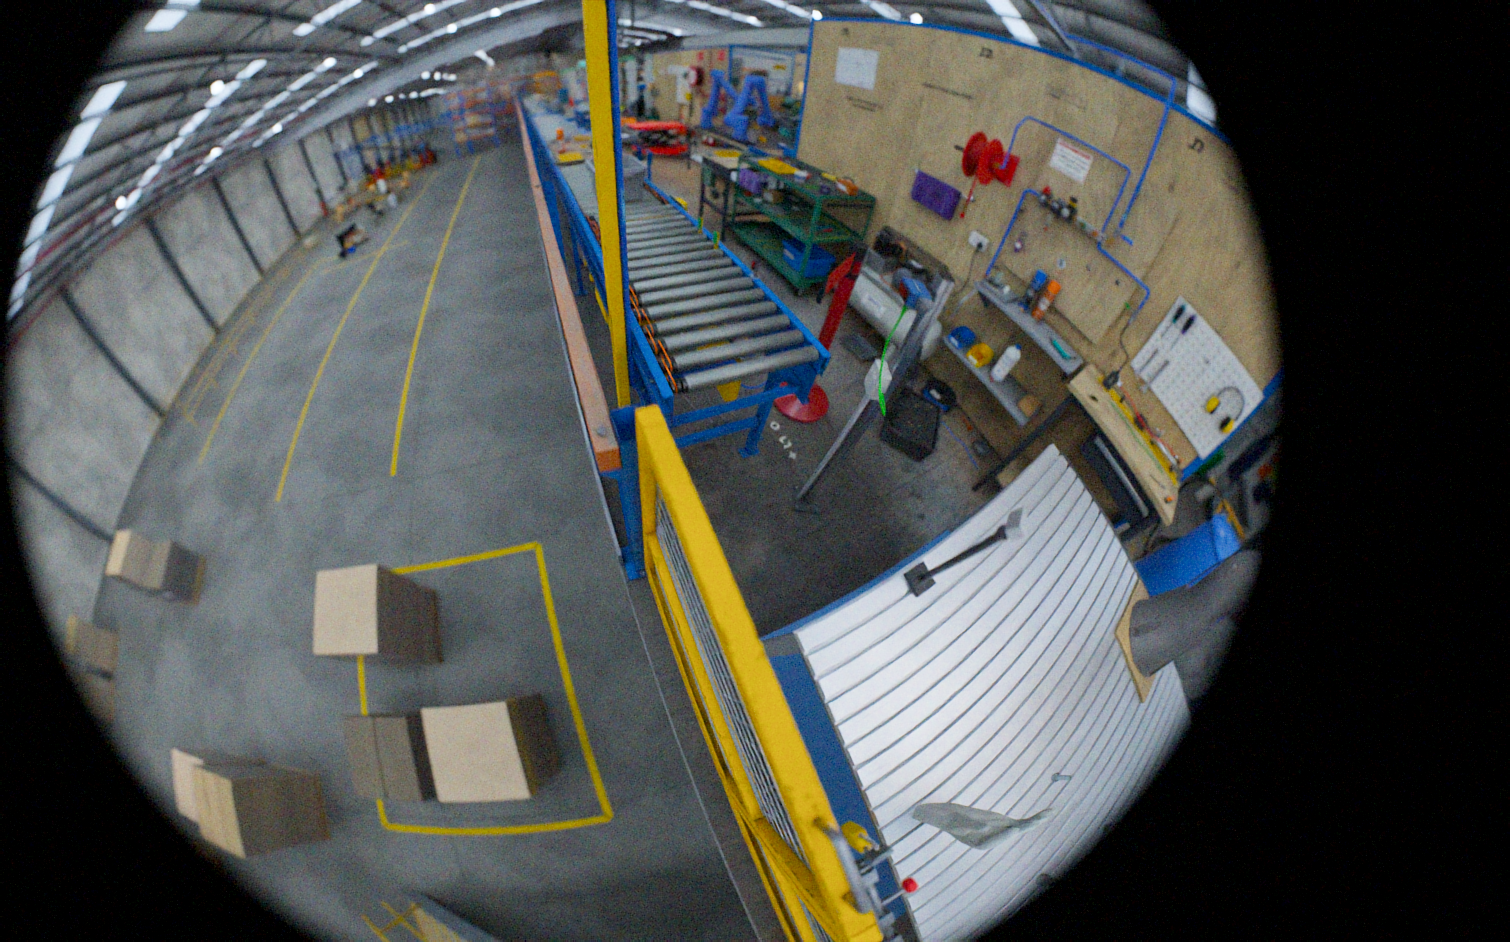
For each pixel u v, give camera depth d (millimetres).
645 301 1258
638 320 1204
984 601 514
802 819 209
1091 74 453
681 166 5392
